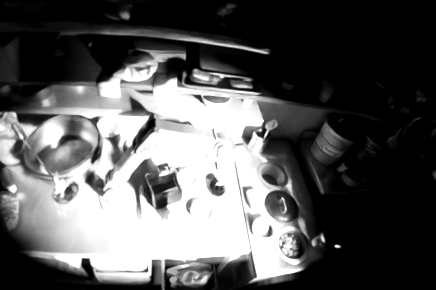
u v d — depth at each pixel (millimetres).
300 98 824
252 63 773
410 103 1065
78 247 685
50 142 853
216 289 1124
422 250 2126
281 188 1209
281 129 1414
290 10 857
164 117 720
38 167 764
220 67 763
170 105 734
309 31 942
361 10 885
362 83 1149
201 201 943
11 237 608
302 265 944
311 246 1019
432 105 1058
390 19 929
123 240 759
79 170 752
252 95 748
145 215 851
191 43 899
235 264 1405
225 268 1120
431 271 1959
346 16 902
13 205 632
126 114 678
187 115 732
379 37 1003
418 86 988
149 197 907
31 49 541
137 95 725
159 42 738
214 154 813
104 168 929
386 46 1048
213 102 797
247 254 1006
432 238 2285
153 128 613
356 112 894
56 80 552
